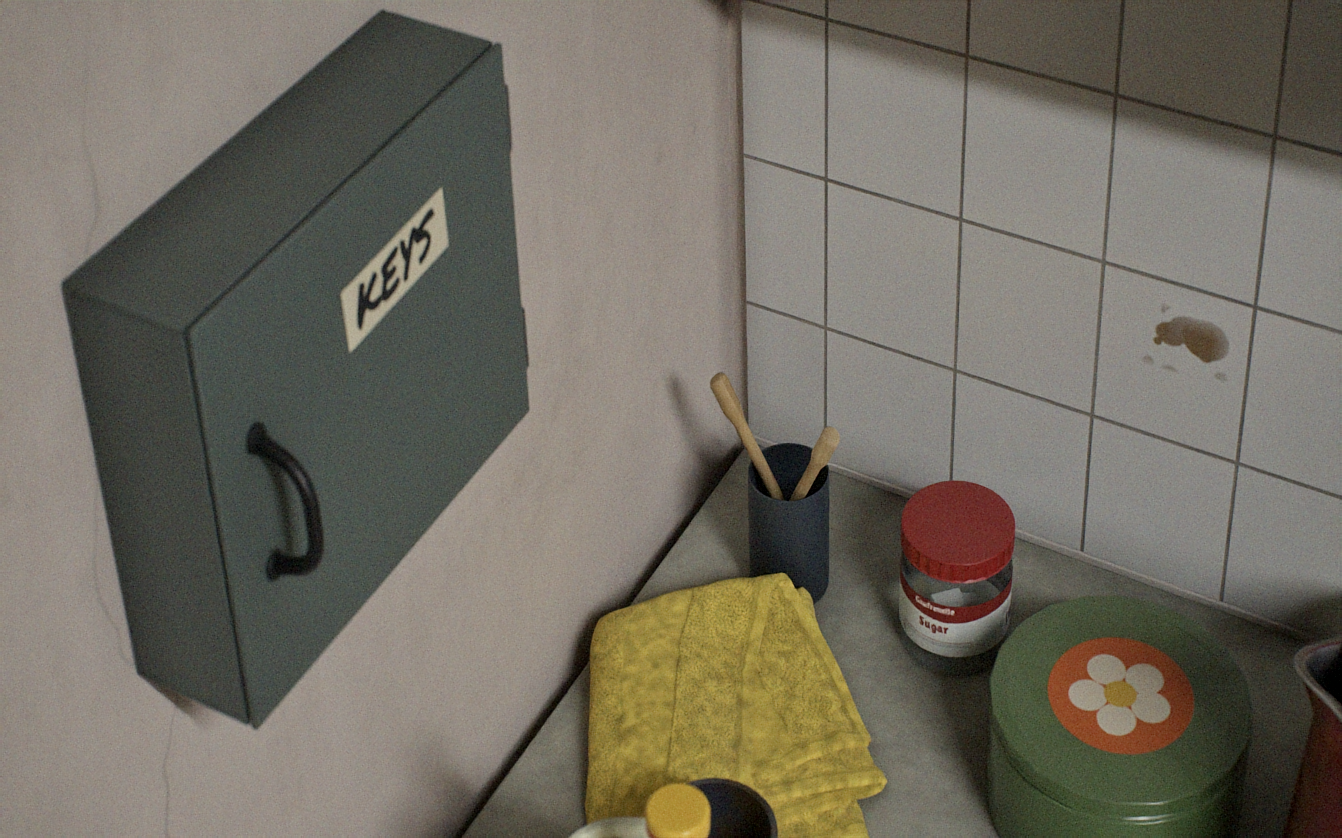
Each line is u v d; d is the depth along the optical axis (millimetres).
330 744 1313
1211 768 1361
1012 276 1546
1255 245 1436
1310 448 1483
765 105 1591
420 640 1383
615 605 1630
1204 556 1568
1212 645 1440
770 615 1558
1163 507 1568
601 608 1609
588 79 1421
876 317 1625
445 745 1441
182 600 1077
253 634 1074
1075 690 1414
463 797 1480
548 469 1488
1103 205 1482
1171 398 1523
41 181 989
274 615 1086
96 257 1027
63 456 1042
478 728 1478
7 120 962
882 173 1564
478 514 1414
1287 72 1371
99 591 1088
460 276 1175
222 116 1094
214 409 1007
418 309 1145
